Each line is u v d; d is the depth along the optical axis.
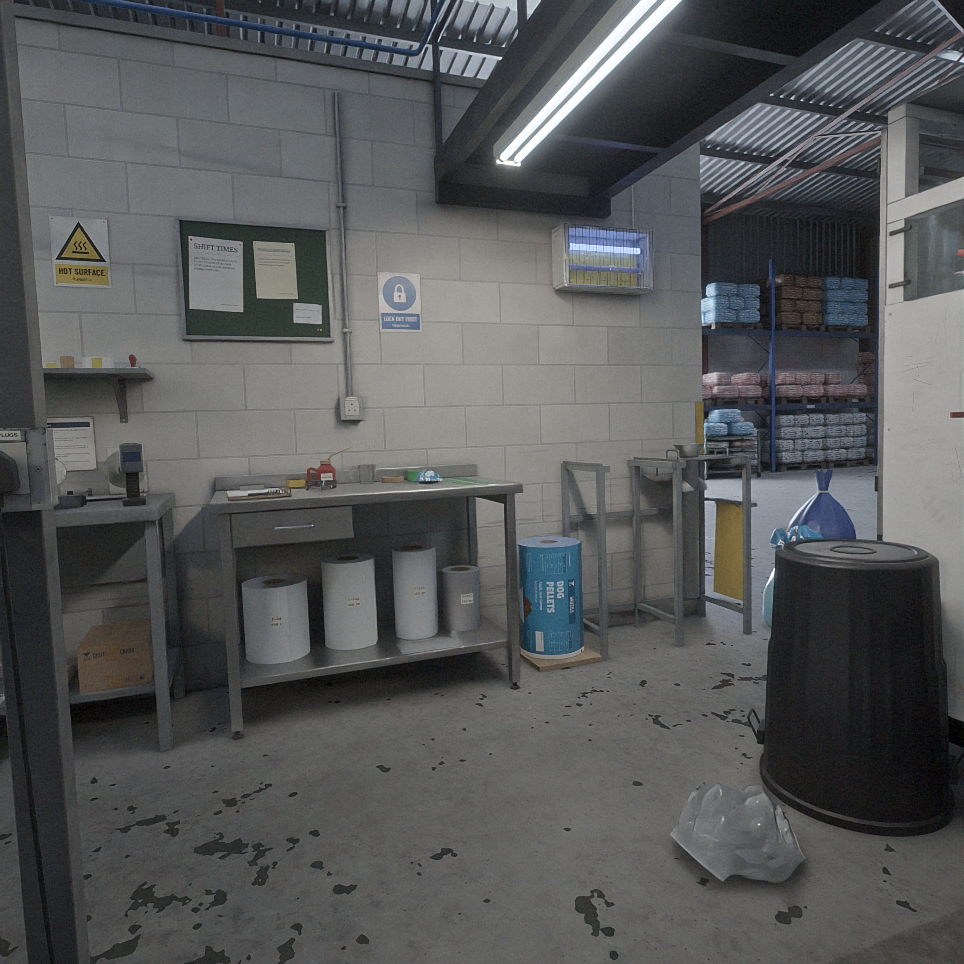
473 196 3.078
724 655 3.049
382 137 2.977
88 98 2.579
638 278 3.444
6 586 0.804
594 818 1.814
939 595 1.758
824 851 1.643
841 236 15.275
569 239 3.321
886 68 9.621
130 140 2.636
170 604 2.726
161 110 2.668
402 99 2.999
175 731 2.442
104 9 7.445
